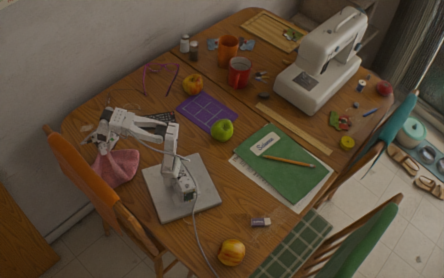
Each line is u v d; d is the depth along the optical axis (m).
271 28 1.594
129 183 1.105
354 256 0.839
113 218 0.944
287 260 1.213
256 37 1.554
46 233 1.655
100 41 1.208
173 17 1.418
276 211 1.085
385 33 2.222
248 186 1.129
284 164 1.174
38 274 1.587
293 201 1.099
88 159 1.142
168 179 1.031
